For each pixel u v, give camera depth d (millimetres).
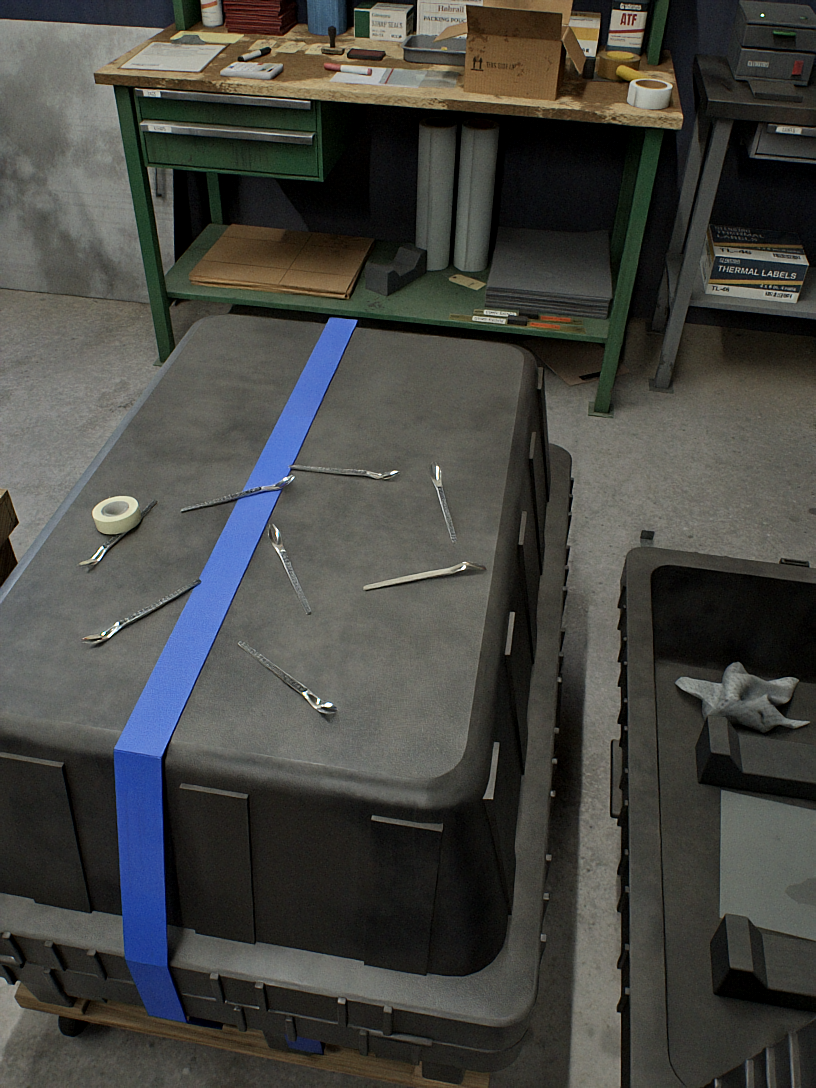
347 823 879
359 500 1177
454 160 2856
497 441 1285
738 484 2610
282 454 1242
